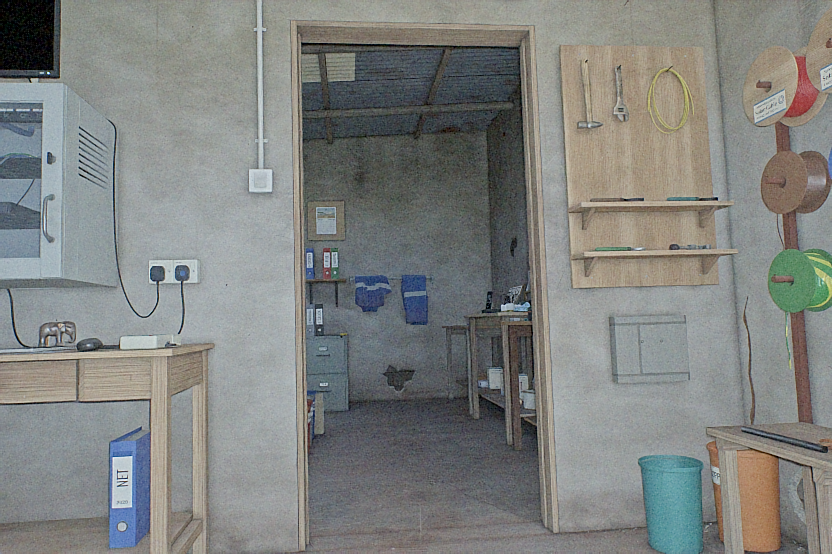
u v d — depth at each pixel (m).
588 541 2.240
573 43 2.511
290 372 2.278
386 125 6.302
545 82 2.482
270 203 2.323
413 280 6.397
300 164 2.413
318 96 5.375
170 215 2.280
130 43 2.316
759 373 2.355
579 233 2.400
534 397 4.148
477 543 2.255
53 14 1.976
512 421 3.852
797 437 1.825
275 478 2.241
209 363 2.250
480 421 4.943
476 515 2.575
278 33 2.381
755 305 2.369
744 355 2.442
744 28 2.398
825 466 1.527
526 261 5.375
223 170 2.315
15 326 2.190
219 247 2.289
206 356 2.207
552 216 2.439
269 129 2.346
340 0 2.419
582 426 2.381
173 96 2.317
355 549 2.231
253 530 2.218
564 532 2.343
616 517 2.366
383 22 2.434
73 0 2.307
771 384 2.290
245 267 2.293
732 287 2.497
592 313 2.423
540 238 2.425
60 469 2.167
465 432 4.481
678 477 2.088
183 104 2.319
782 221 2.213
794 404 2.172
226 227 2.297
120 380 1.719
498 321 5.156
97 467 2.181
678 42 2.562
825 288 1.906
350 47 4.175
